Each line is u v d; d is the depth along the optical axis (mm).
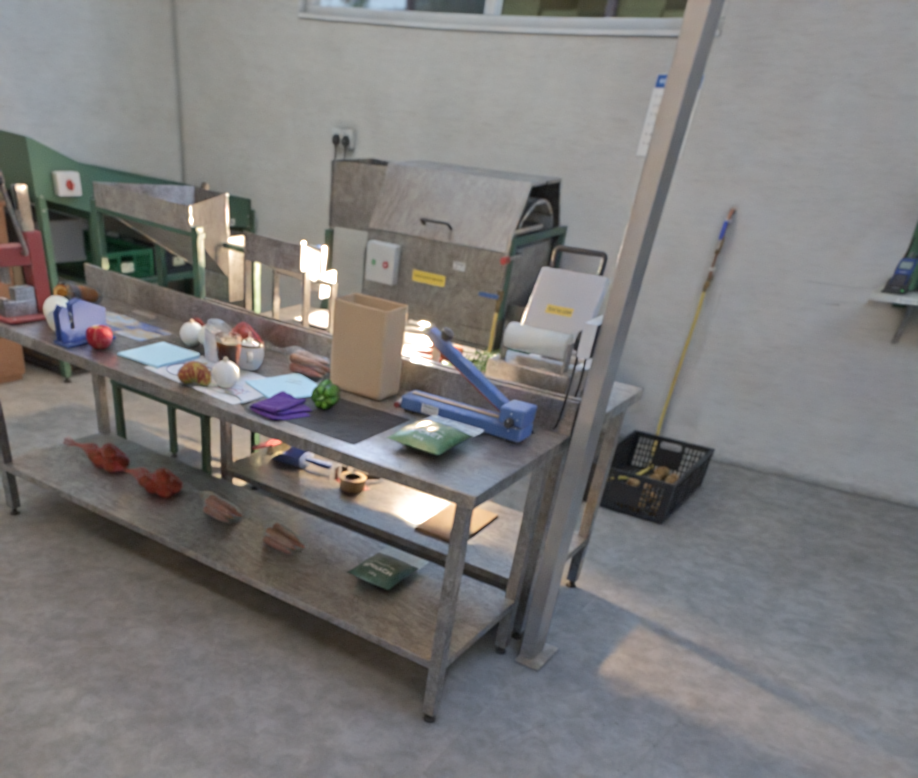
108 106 5425
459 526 2222
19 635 2842
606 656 2989
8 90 4924
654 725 2680
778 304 4235
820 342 4201
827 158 3940
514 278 4349
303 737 2501
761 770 2545
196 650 2838
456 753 2492
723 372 4481
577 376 2645
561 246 2668
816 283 4123
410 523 3265
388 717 2609
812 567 3669
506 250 4100
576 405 2481
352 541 3102
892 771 2595
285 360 2988
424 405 2569
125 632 2899
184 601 3094
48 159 4461
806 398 4322
